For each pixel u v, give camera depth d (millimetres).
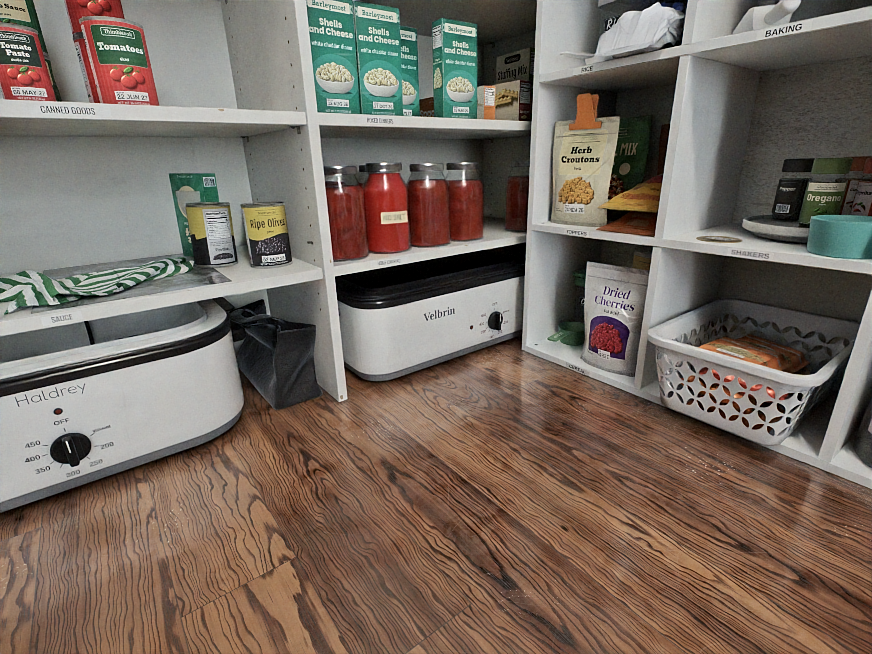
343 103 788
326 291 830
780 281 919
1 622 482
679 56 707
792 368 815
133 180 918
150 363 683
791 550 544
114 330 889
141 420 696
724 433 775
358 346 950
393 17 804
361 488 667
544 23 888
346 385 977
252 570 536
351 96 795
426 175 1337
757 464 696
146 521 615
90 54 622
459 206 1013
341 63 769
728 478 667
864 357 612
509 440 771
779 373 642
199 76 940
